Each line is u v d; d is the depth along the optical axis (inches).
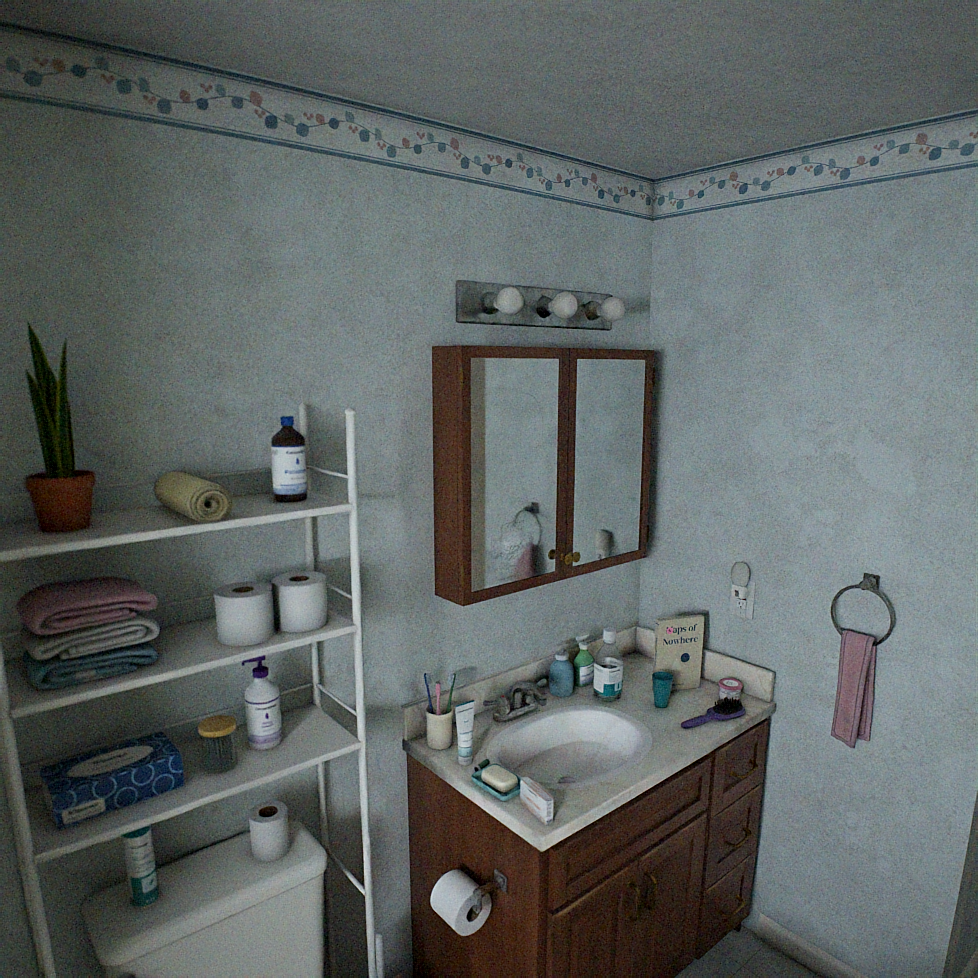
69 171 49.52
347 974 75.41
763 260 79.54
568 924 63.59
